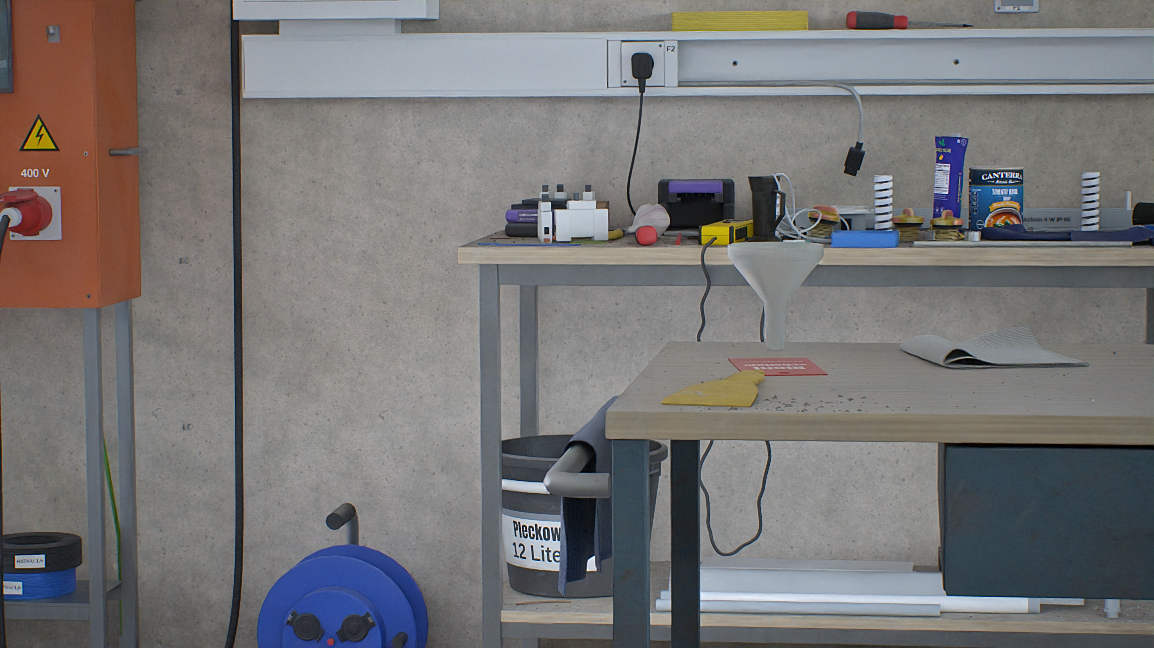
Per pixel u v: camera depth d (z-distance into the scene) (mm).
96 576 4575
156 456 4839
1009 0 4520
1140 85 4503
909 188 4627
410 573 4800
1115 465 2262
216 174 4777
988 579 2284
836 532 4698
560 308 4722
